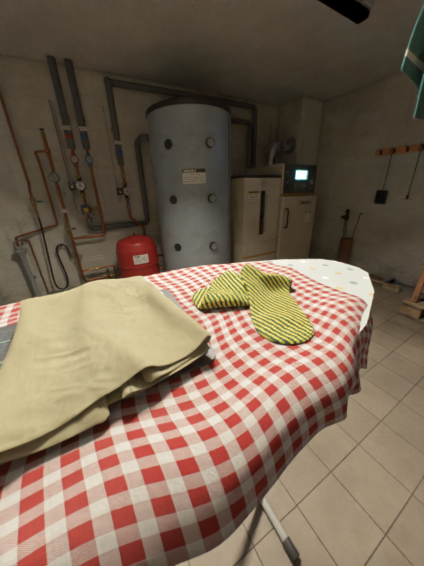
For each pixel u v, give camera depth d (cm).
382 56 174.3
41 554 10.7
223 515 13.3
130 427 17.3
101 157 208.1
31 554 10.7
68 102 182.0
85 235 224.8
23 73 162.8
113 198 226.0
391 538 64.0
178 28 139.1
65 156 192.9
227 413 17.9
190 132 165.0
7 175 178.9
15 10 117.4
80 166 202.3
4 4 113.1
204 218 194.0
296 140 273.7
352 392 23.6
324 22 137.0
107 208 226.4
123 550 11.4
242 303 34.6
